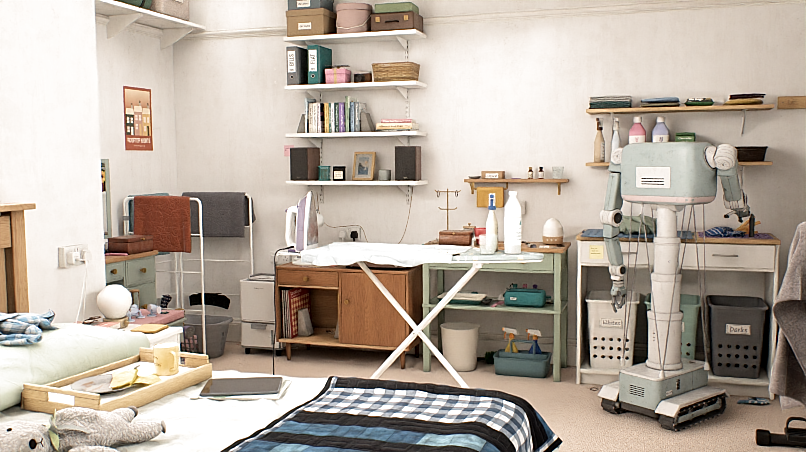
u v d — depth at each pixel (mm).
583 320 4731
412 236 5266
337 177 5163
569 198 4929
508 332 4893
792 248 2637
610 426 3863
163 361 2624
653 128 4742
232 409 2386
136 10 4858
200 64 5650
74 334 2738
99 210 3596
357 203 5367
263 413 2331
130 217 5151
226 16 5556
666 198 3830
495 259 3466
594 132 4850
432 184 5194
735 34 4563
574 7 4802
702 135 4661
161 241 5029
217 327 5205
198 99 5678
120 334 2902
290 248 3856
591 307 4556
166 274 5687
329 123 5211
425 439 2077
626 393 3953
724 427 3836
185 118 5724
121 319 3484
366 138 5309
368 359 5188
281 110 5485
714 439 3675
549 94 4914
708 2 4569
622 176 4028
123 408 2225
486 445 2038
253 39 5506
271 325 5256
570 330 4994
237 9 5525
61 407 2322
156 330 3390
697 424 3882
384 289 3750
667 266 3940
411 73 4956
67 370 2592
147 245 4749
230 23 5551
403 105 5211
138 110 5350
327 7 5180
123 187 5219
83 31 3476
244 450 2015
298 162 5218
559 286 4579
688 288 4727
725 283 4661
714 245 4276
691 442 3639
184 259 5644
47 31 3275
